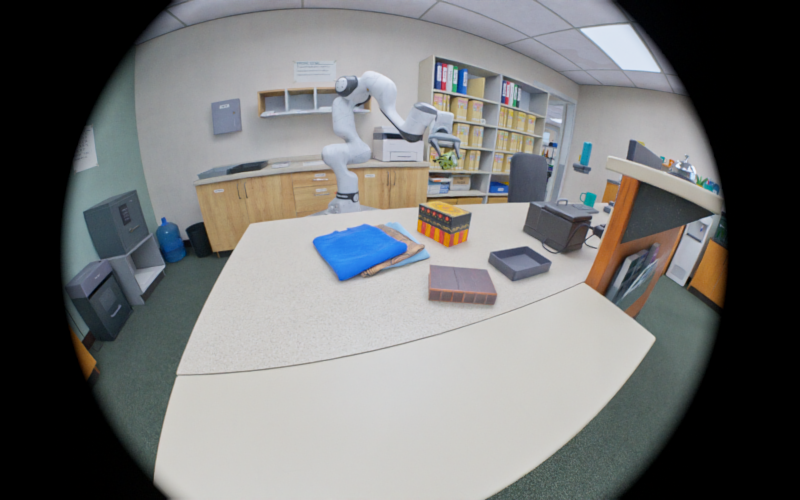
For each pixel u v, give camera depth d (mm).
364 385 280
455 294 426
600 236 459
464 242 681
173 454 141
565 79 2600
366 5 1516
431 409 251
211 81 1504
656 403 654
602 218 1060
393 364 313
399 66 2026
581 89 2698
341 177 1102
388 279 502
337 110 994
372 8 1579
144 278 1362
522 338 351
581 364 288
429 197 2637
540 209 691
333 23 1617
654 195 311
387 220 824
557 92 2665
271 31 1473
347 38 1738
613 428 645
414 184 2227
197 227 1988
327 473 176
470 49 2100
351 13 1606
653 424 563
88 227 843
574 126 3076
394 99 924
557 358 306
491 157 2530
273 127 1953
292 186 1867
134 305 1213
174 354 961
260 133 1934
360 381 286
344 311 408
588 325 363
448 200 2607
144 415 588
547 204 666
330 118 2096
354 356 323
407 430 227
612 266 451
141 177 1549
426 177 2231
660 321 1196
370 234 619
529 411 236
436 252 619
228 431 194
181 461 139
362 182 2056
